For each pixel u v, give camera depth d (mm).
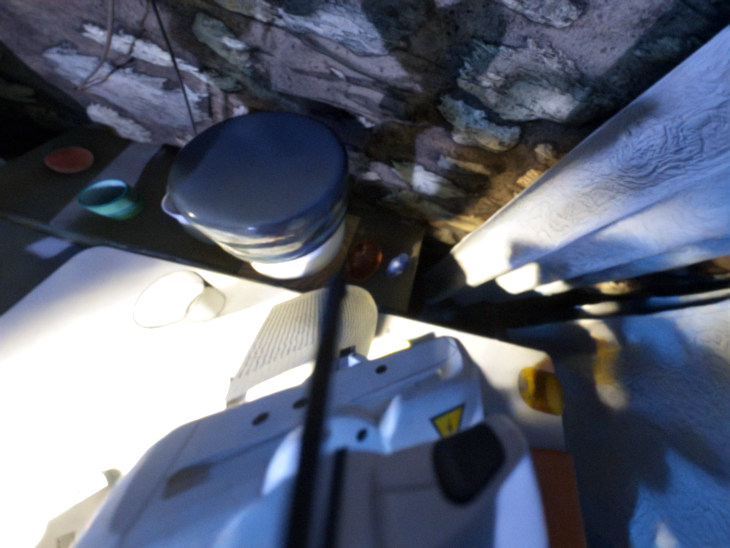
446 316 1290
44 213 647
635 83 399
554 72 402
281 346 220
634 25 342
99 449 363
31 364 400
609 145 407
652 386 580
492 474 86
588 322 818
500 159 598
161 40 494
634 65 379
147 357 441
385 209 926
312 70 492
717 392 481
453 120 515
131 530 92
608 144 406
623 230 519
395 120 550
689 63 284
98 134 812
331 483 78
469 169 615
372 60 459
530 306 1467
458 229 956
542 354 650
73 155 695
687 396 519
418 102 508
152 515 96
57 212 656
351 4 376
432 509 76
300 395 152
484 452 93
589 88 414
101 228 664
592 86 413
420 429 123
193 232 640
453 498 79
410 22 380
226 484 104
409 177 701
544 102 445
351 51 443
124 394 409
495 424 105
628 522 544
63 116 784
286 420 134
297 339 226
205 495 101
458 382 138
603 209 420
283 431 130
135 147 822
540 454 520
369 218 921
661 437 557
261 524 72
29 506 323
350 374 166
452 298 1254
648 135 365
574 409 768
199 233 646
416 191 785
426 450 95
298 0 382
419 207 846
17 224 758
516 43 376
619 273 674
